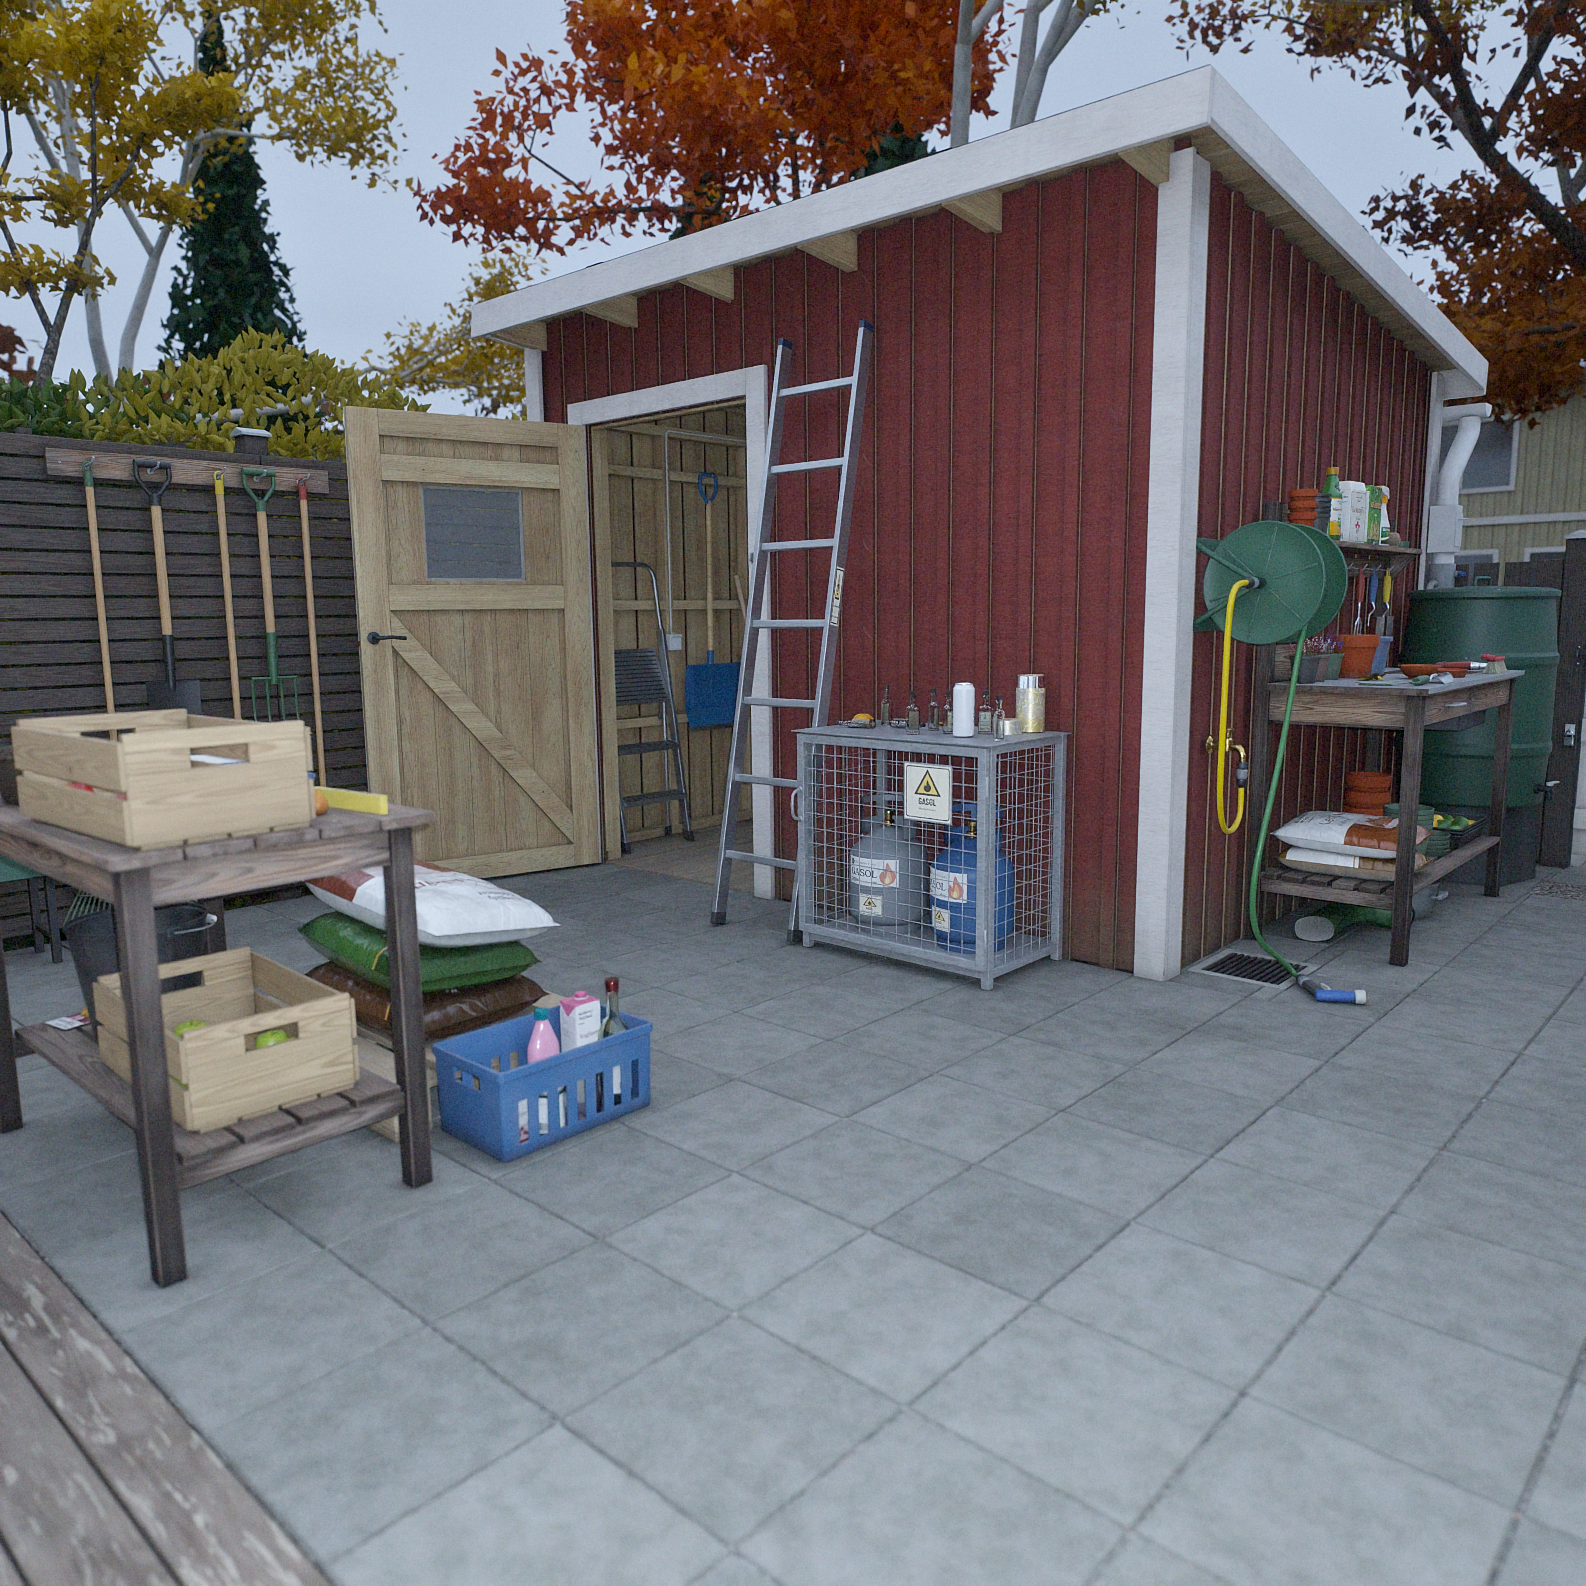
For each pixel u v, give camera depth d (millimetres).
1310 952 3924
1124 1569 1414
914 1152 2510
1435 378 5143
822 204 3851
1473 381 5044
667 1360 1819
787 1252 2123
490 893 2941
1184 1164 2439
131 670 4310
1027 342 3718
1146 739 3580
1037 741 3651
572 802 5317
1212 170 3515
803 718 4541
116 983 2448
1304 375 4130
